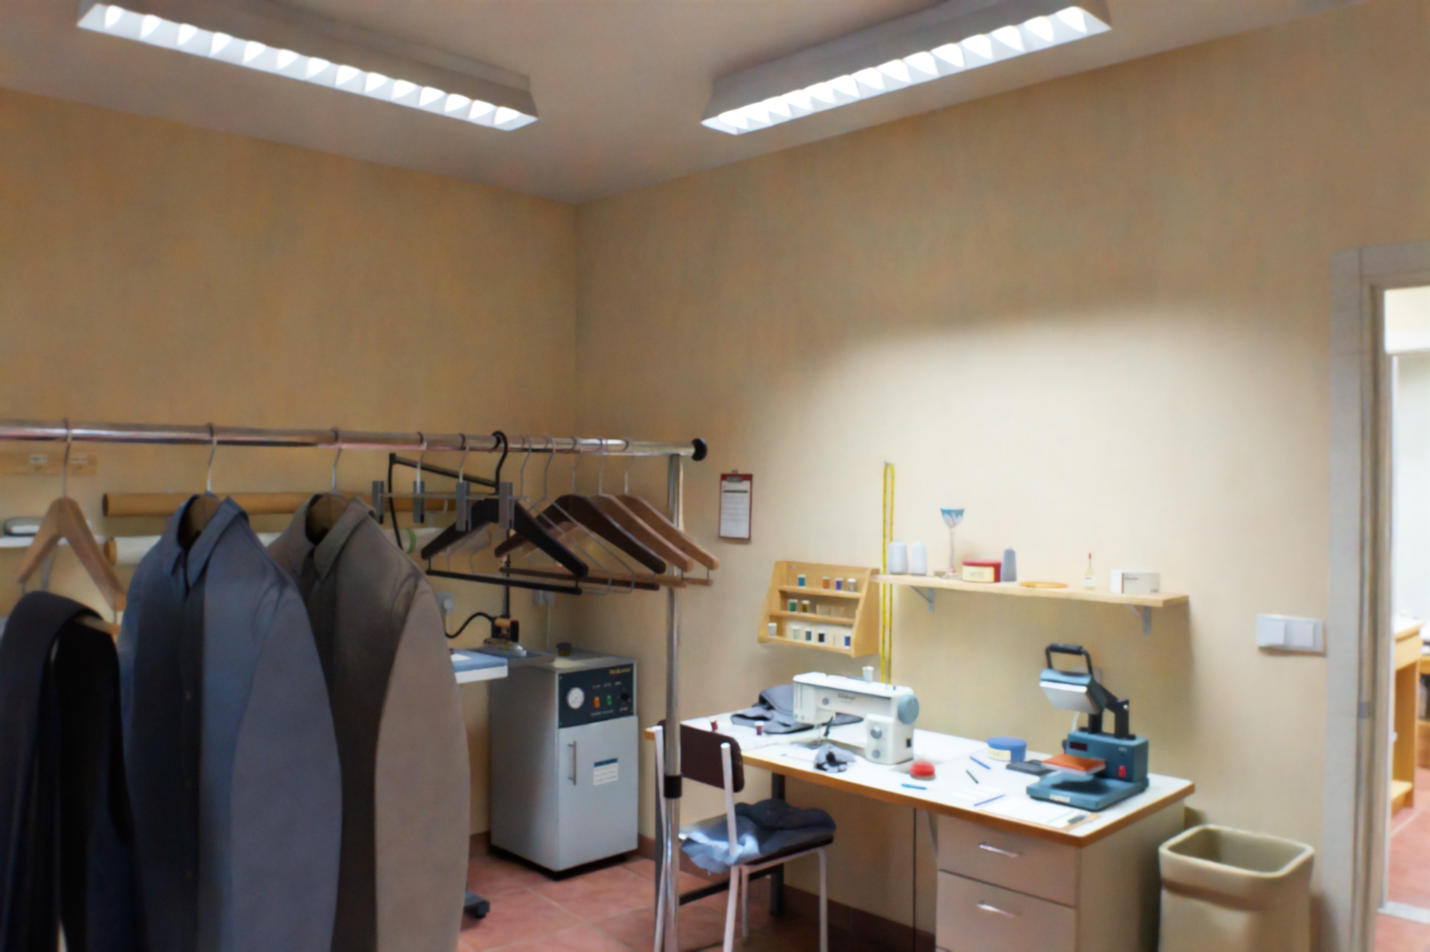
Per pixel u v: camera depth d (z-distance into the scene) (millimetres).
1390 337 3933
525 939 3755
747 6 2833
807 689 3380
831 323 3923
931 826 3608
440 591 4480
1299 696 2813
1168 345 3068
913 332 3676
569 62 3232
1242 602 2919
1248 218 2913
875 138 3790
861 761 3211
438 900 1337
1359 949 2704
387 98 3138
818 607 3955
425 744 1339
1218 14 2817
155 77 3321
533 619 4796
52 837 1208
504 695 4517
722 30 2991
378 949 1282
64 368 3512
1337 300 2746
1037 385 3355
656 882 3600
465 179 4535
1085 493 3242
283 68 2919
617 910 4018
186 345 3783
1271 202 2871
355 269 4219
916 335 3668
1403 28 2641
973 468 3511
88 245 3559
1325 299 2776
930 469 3626
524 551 1999
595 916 3960
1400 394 6847
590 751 4368
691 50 3136
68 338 3520
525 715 4414
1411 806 5204
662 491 4539
